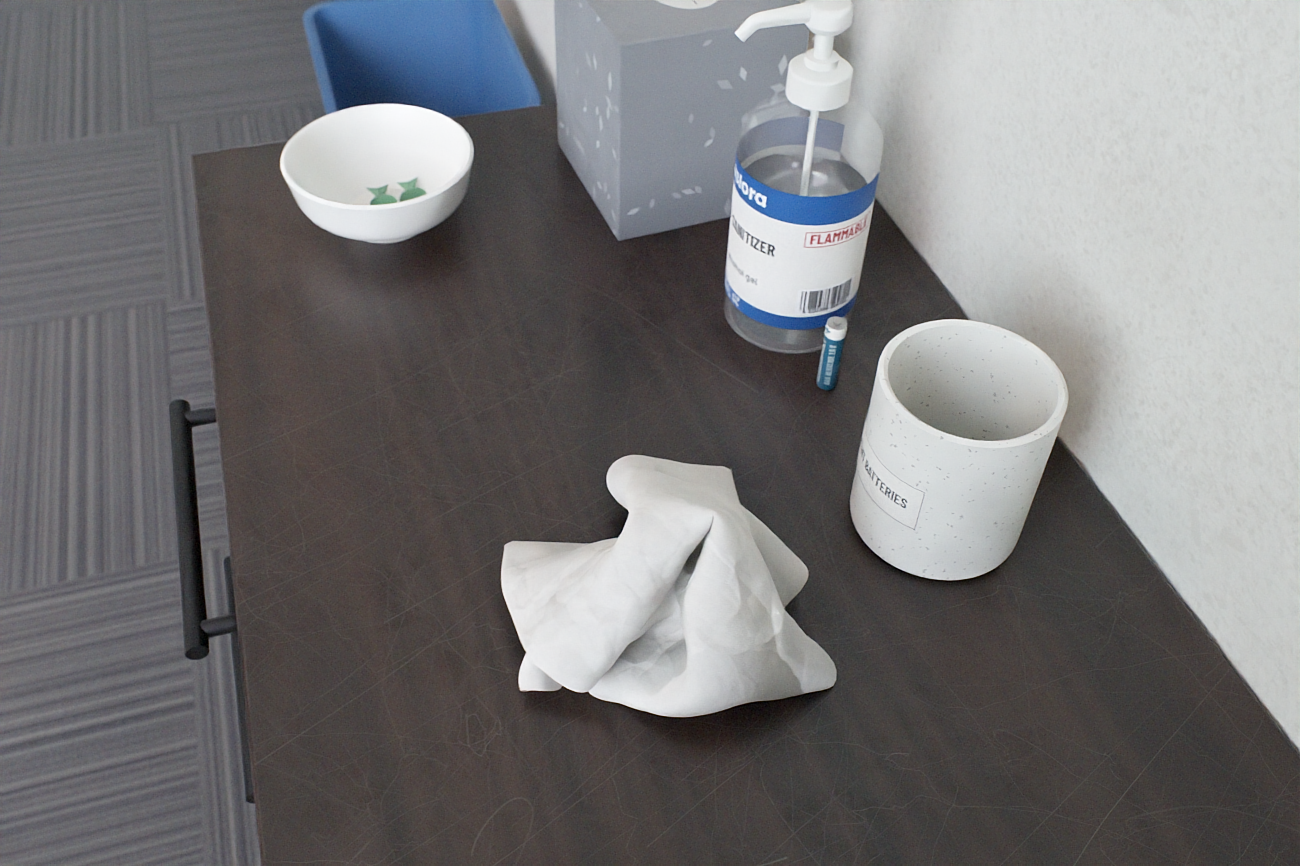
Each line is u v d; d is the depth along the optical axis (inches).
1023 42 23.41
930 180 27.93
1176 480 21.61
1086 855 18.50
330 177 29.33
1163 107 20.03
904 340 21.35
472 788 19.00
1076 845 18.61
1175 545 22.00
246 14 96.70
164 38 93.68
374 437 24.23
